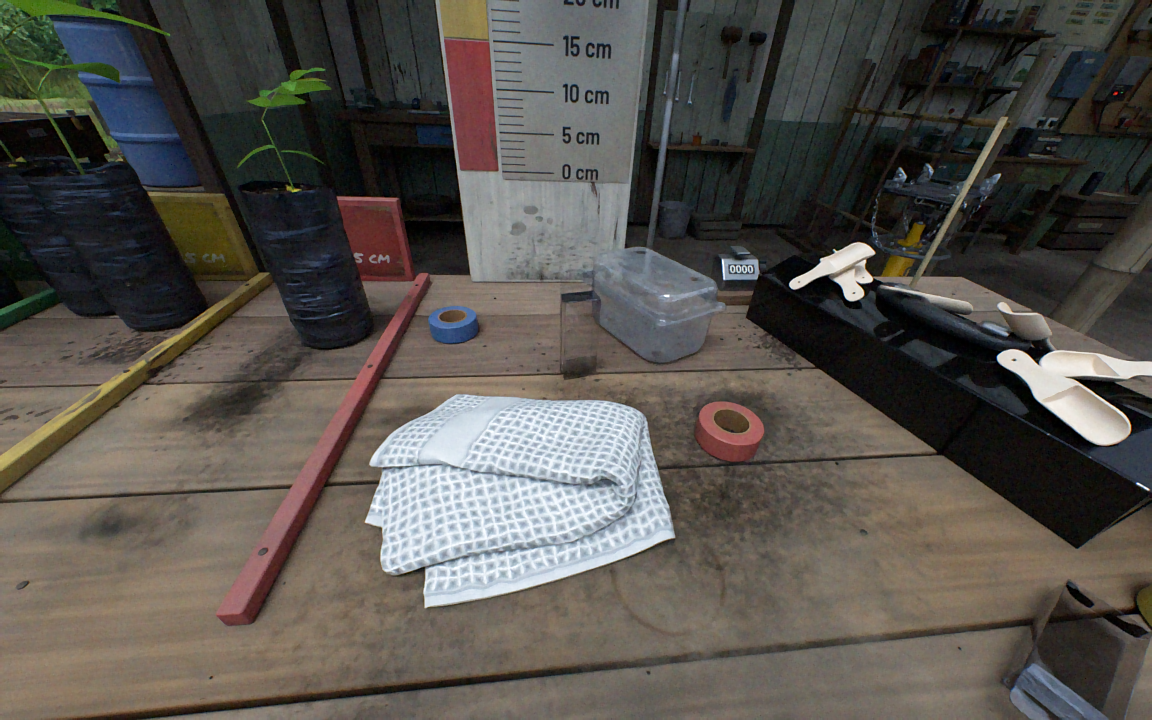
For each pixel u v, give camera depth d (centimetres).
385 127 260.4
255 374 45.8
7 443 36.3
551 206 63.0
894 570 30.5
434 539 28.4
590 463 30.4
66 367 45.4
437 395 44.5
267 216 40.9
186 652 24.2
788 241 357.8
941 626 27.5
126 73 164.0
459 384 46.2
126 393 42.0
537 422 34.7
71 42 156.8
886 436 42.4
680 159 342.6
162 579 27.5
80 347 48.6
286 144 227.8
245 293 59.2
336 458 36.2
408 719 22.2
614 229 66.1
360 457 36.9
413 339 53.5
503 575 28.1
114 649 24.2
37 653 23.8
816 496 35.6
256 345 50.7
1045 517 34.1
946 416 39.6
